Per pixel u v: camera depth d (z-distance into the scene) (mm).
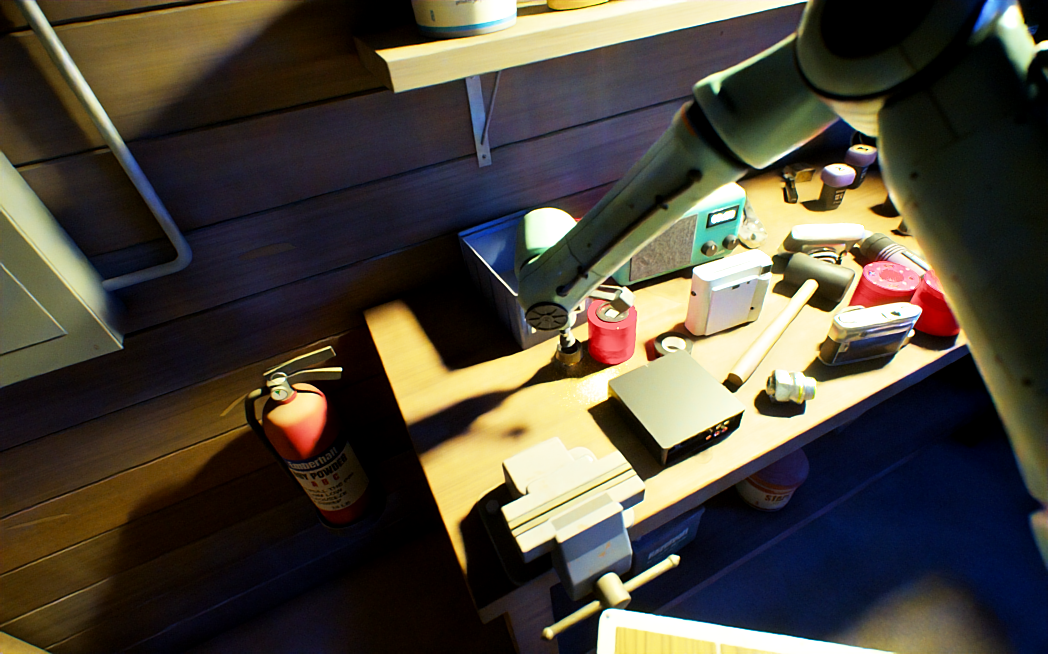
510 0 644
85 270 714
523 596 591
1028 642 1216
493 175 950
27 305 647
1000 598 1291
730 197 899
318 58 721
